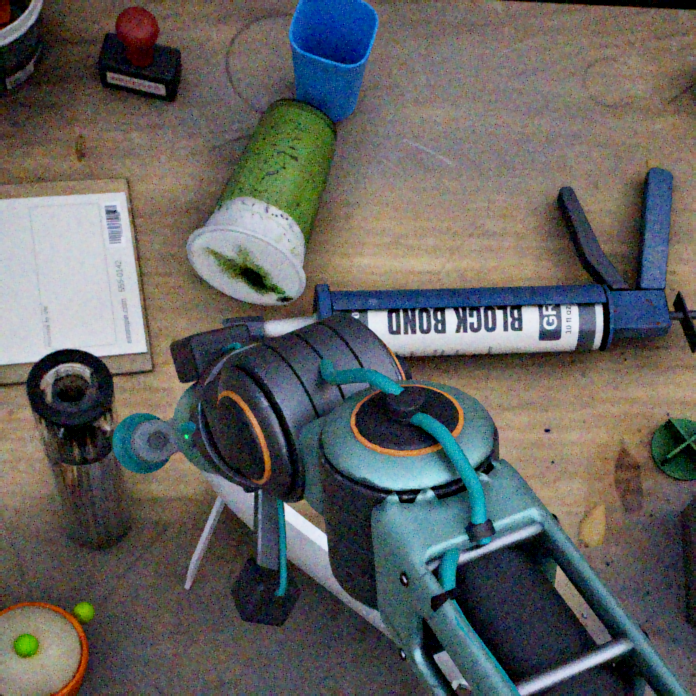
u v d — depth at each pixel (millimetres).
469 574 606
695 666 1242
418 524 608
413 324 1247
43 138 1304
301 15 1285
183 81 1344
